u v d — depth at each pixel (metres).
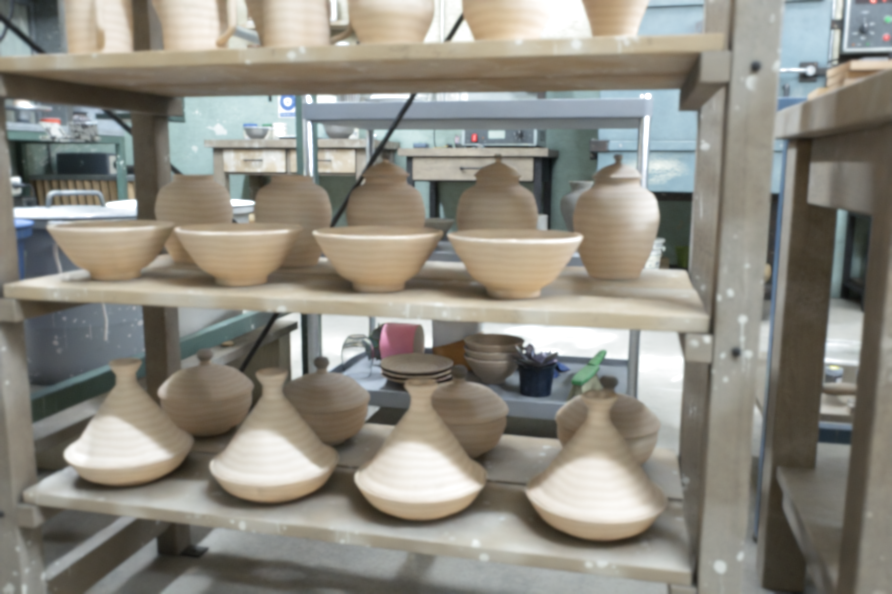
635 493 0.904
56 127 1.713
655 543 0.911
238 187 5.061
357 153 4.303
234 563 1.414
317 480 1.008
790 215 1.233
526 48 0.801
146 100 1.239
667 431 2.134
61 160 4.233
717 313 0.794
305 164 1.849
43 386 1.673
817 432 1.275
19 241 1.385
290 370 2.373
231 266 0.964
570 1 4.411
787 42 3.228
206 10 0.947
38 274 1.607
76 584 1.181
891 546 0.791
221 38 0.955
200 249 0.955
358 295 0.927
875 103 0.745
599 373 2.146
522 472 1.121
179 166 5.134
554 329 3.461
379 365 2.219
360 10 0.885
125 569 1.390
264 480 0.977
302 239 1.159
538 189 4.078
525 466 1.143
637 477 0.918
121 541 1.284
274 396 1.026
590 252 1.065
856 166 0.957
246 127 4.440
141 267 1.051
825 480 1.238
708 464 0.821
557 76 0.975
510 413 1.828
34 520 1.041
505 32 0.858
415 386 0.968
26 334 1.653
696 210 1.130
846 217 4.257
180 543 1.443
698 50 0.764
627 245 1.043
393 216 1.111
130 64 0.907
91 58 0.917
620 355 2.990
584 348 3.102
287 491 0.986
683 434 1.186
